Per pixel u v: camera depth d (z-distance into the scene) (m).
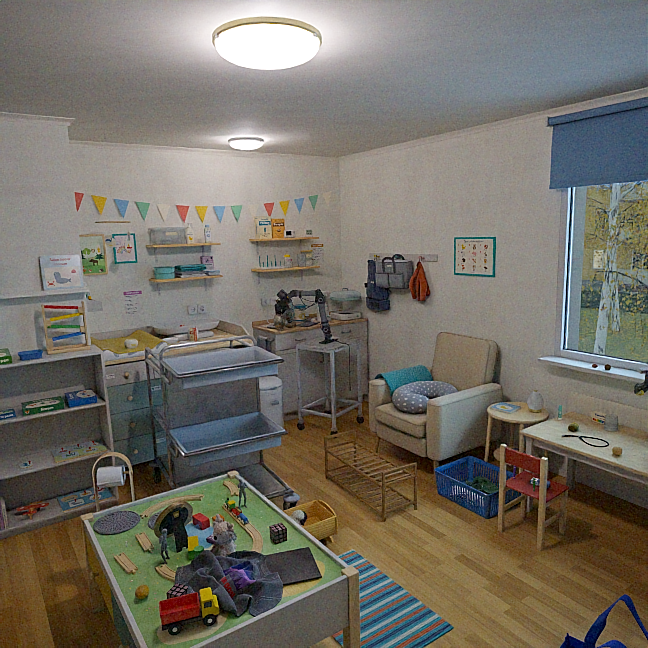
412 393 3.842
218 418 3.406
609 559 2.787
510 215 3.827
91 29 1.906
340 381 5.229
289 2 1.735
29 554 2.989
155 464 3.728
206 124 3.583
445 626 2.345
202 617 1.762
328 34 2.026
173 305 4.639
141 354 3.829
